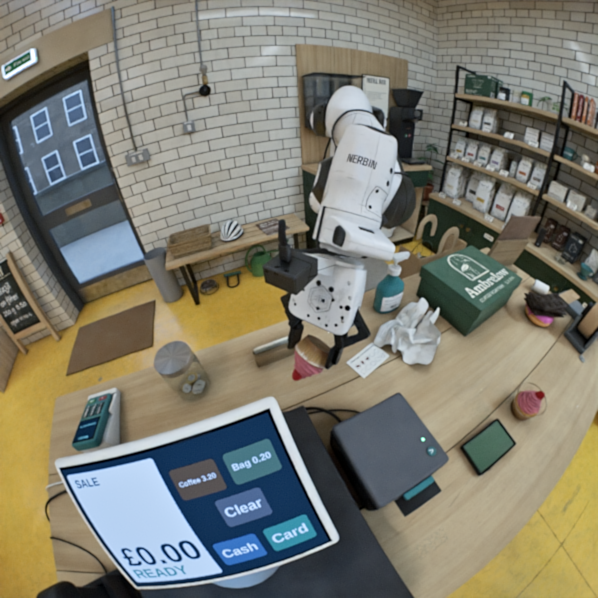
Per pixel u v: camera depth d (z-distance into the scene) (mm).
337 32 1338
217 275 2345
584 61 550
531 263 1492
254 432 192
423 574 216
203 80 1197
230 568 151
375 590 164
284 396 480
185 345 440
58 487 274
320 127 599
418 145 2359
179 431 180
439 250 769
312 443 319
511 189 1609
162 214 1779
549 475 281
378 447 308
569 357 470
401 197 369
